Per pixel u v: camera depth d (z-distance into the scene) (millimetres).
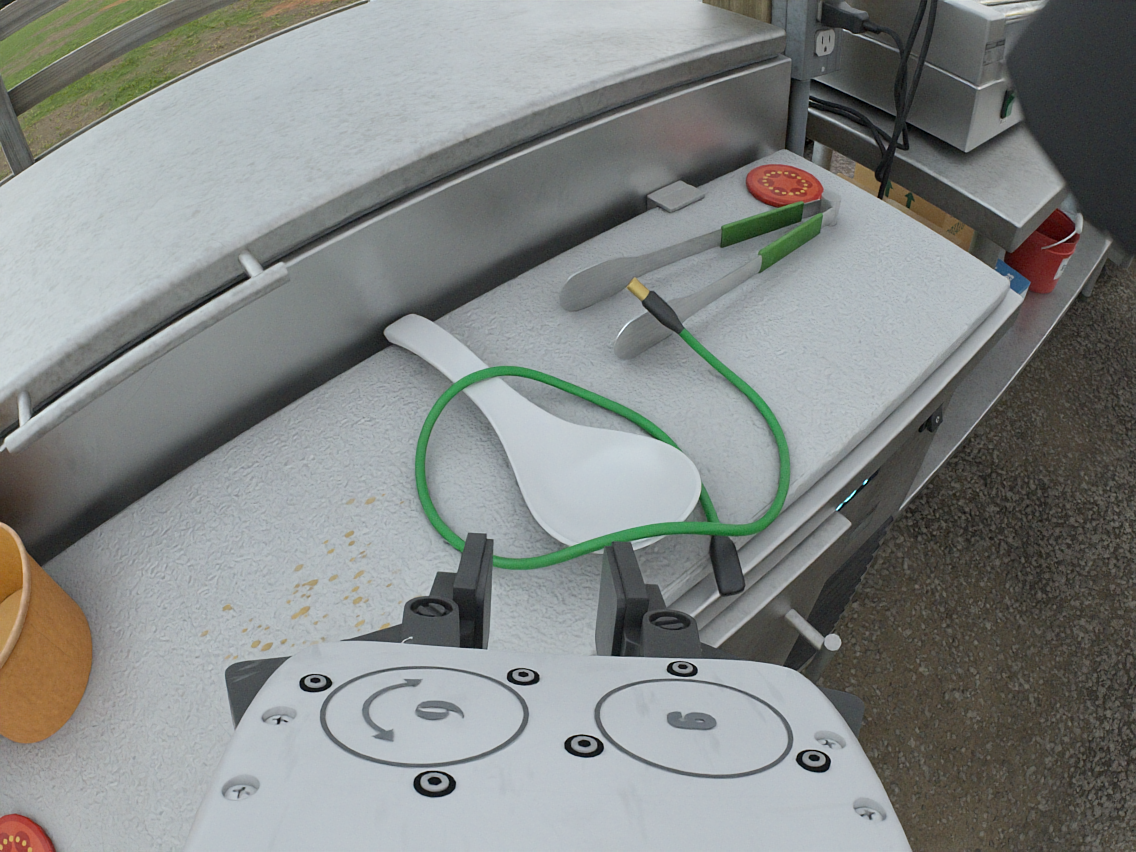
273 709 98
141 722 314
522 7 607
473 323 484
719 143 579
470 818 75
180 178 445
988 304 463
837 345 444
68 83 2129
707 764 89
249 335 418
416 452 404
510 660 121
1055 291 1422
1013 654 1133
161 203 425
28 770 290
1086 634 1121
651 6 587
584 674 116
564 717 100
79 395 321
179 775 295
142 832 273
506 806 78
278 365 446
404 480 405
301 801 76
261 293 363
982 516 1340
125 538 392
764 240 521
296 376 460
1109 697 1021
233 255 380
